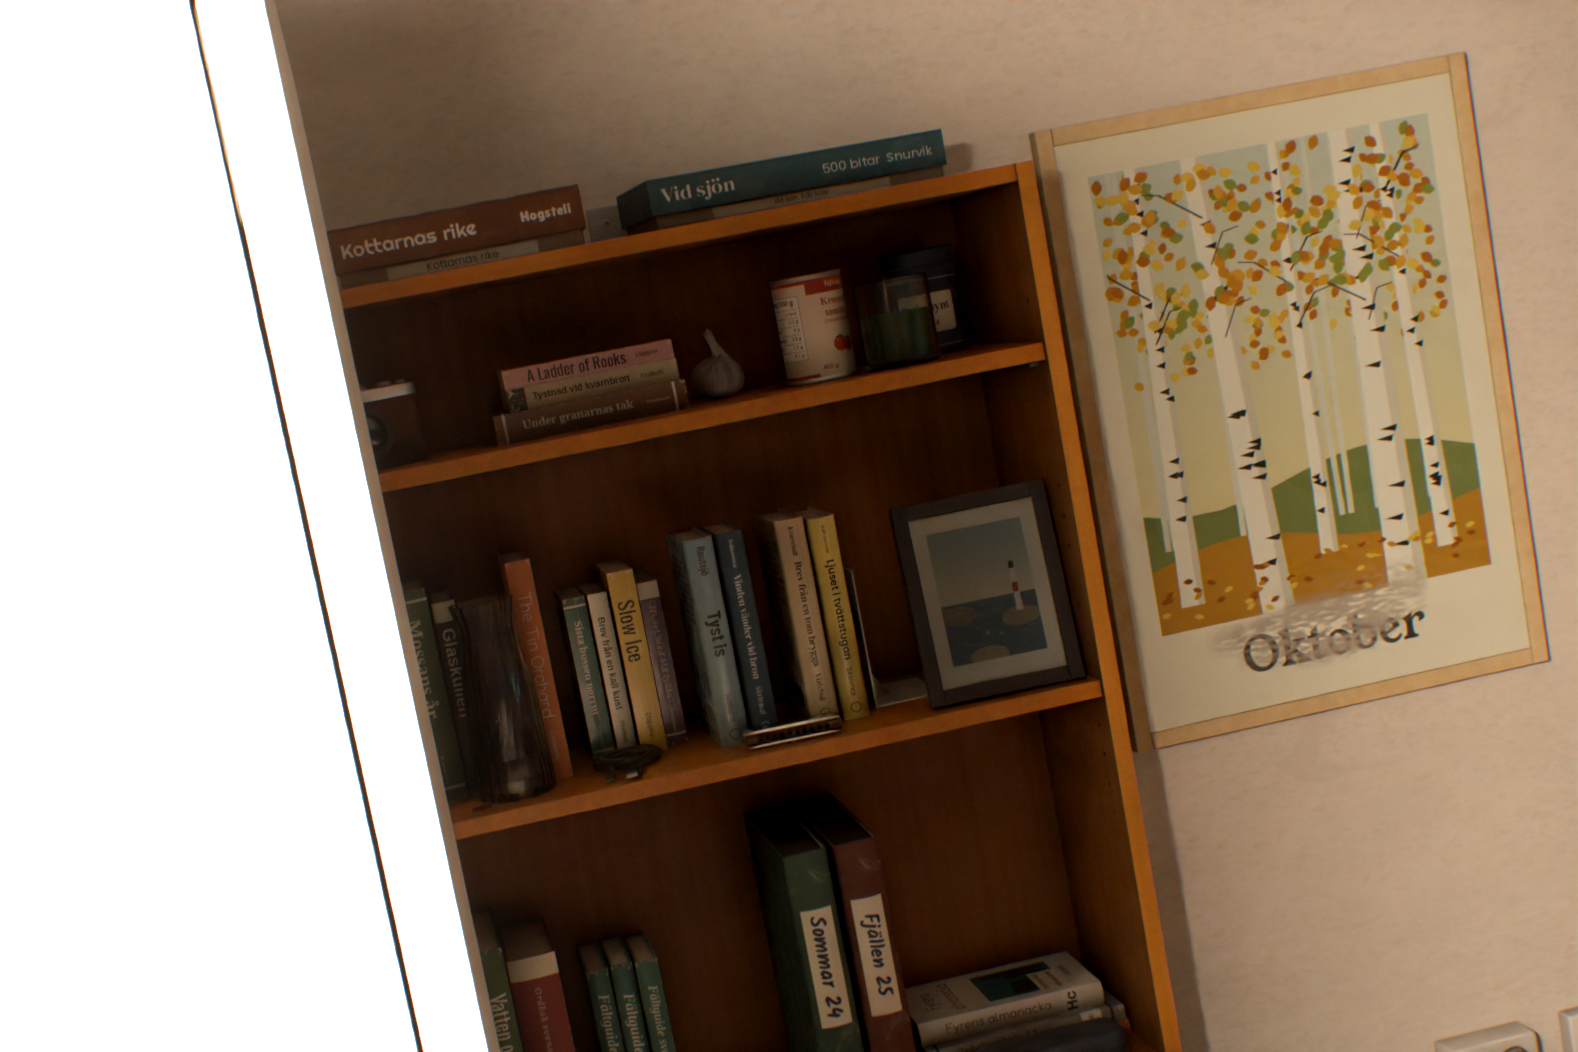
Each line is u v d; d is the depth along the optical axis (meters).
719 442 2.542
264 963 0.642
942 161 2.329
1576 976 2.806
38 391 0.615
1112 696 2.362
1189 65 2.599
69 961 0.634
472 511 2.507
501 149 2.488
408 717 0.643
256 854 0.639
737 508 2.554
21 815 0.627
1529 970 2.795
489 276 2.216
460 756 2.536
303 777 0.638
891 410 2.569
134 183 0.613
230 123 0.617
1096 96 2.586
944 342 2.459
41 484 0.618
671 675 2.446
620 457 2.527
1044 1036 2.441
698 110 2.517
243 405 0.624
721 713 2.382
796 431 2.555
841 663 2.400
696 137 2.520
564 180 2.502
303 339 0.626
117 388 0.618
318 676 0.636
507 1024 2.376
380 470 2.302
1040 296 2.302
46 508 0.619
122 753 0.630
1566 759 2.771
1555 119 2.676
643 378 2.358
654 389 2.342
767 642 2.577
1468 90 2.631
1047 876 2.661
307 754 0.638
